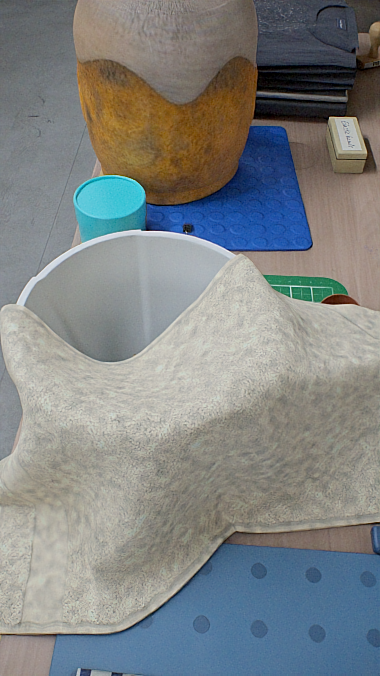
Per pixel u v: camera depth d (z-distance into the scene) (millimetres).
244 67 742
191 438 450
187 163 790
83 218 756
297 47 972
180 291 604
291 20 1032
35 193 2353
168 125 745
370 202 874
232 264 550
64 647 487
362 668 480
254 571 527
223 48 700
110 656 483
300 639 493
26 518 548
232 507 555
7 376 1785
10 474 506
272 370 477
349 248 809
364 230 834
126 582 510
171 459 455
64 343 535
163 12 673
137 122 748
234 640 492
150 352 552
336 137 919
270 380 474
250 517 555
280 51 968
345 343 541
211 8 685
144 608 502
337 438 559
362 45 1199
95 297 594
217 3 689
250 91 789
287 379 481
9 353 485
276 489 564
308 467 562
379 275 777
